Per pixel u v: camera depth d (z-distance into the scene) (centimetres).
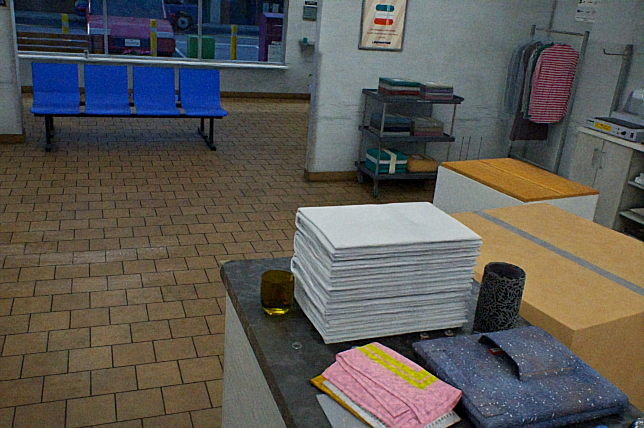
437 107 625.9
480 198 371.3
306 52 1036.1
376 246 126.5
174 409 269.4
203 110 677.7
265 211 516.3
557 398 112.1
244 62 1010.1
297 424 105.9
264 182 592.5
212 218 490.9
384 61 588.6
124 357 302.9
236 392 160.6
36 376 283.2
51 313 335.9
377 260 127.4
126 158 631.2
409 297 133.8
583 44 554.8
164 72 685.9
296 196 560.4
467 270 137.2
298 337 132.4
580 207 365.8
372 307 131.6
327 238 126.6
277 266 165.2
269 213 512.5
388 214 142.9
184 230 462.6
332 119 592.3
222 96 1014.6
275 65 1027.0
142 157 639.5
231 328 163.2
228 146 712.1
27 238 425.8
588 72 590.6
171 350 311.9
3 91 629.2
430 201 579.1
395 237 129.4
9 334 313.5
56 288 362.6
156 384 284.9
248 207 522.1
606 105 571.7
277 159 675.8
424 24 588.7
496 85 639.8
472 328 142.2
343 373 115.6
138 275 387.0
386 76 594.9
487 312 138.3
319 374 120.2
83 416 260.4
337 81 580.1
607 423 113.1
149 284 376.9
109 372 290.5
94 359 299.3
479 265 215.2
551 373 118.6
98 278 378.8
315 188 587.8
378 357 119.9
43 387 276.2
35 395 270.6
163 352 309.7
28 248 410.9
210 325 337.7
